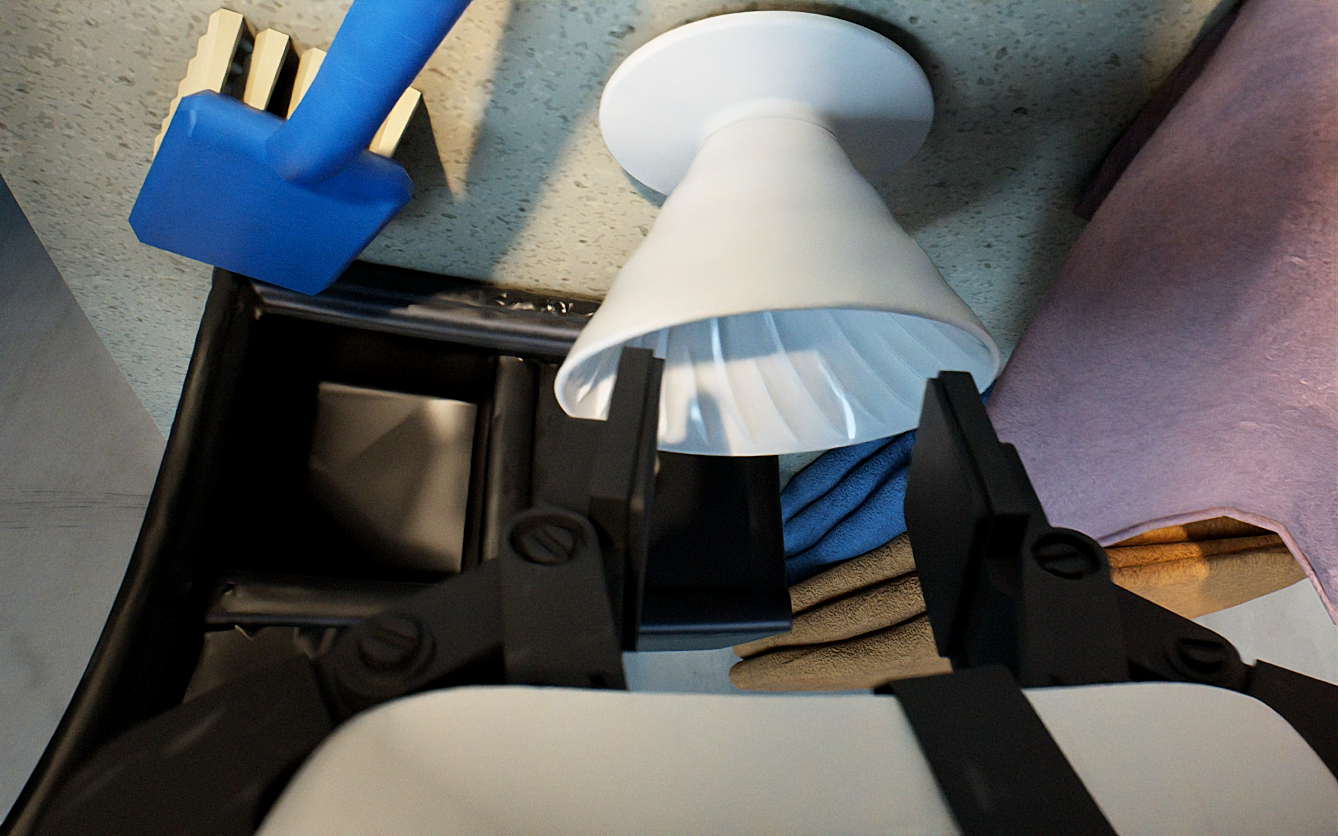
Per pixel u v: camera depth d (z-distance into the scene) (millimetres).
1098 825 64
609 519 106
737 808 62
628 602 110
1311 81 180
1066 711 80
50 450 485
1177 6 250
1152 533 401
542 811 58
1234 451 266
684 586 293
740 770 67
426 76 223
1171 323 220
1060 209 329
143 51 197
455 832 55
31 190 230
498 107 236
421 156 247
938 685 81
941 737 74
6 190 558
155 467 510
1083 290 231
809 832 61
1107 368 236
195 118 175
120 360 326
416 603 88
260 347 262
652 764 65
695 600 289
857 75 231
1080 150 300
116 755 66
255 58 196
